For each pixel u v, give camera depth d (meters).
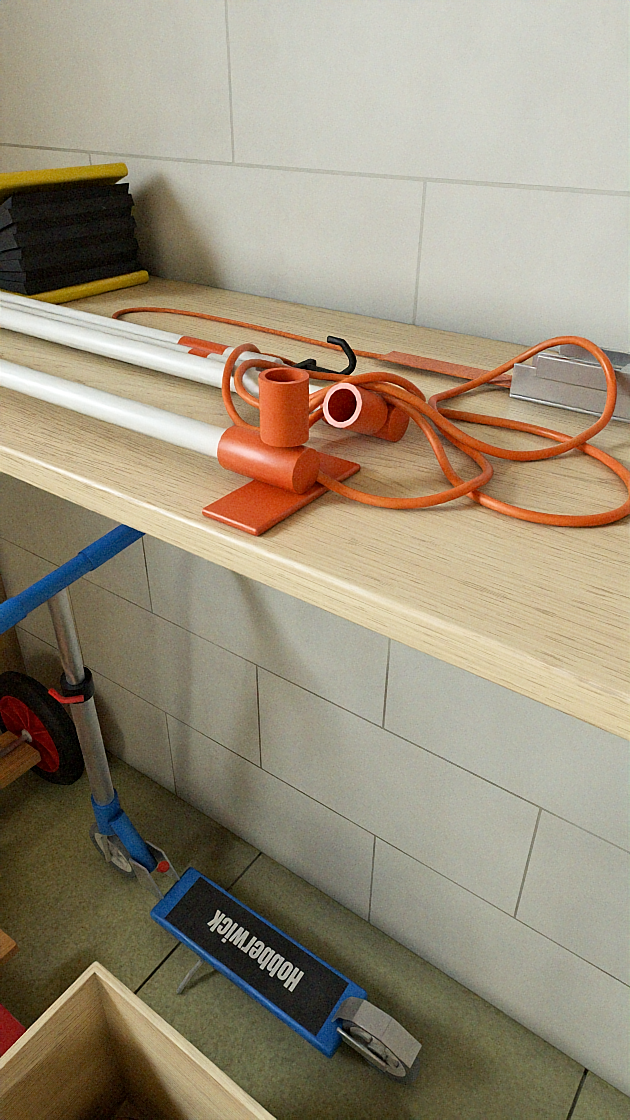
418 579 0.360
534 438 0.502
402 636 0.349
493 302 0.687
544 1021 1.106
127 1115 0.941
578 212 0.614
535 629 0.327
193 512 0.415
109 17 0.801
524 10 0.577
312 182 0.743
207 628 1.184
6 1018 1.044
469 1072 1.089
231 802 1.379
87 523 1.258
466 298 0.700
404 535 0.394
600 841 0.892
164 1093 0.845
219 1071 0.726
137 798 1.495
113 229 0.824
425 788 1.038
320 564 0.370
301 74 0.702
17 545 1.439
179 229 0.868
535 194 0.627
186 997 1.174
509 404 0.555
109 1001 0.821
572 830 0.911
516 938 1.062
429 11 0.616
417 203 0.689
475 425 0.521
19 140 0.960
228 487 0.440
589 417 0.534
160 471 0.458
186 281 0.896
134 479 0.449
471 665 0.331
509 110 0.612
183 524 0.410
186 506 0.420
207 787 1.409
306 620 1.034
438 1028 1.138
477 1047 1.117
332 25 0.667
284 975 1.141
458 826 1.032
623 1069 1.047
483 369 0.623
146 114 0.826
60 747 1.380
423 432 0.468
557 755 0.874
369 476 0.453
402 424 0.495
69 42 0.846
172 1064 0.782
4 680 1.417
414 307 0.735
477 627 0.328
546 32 0.575
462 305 0.706
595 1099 1.063
